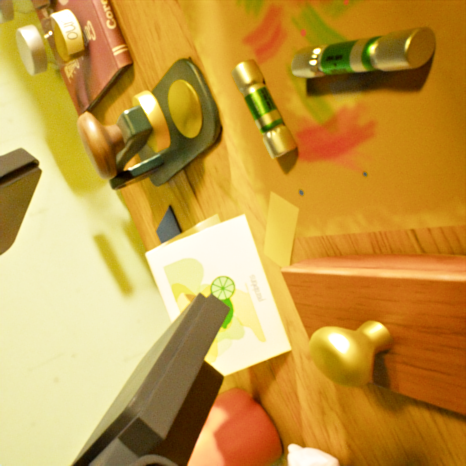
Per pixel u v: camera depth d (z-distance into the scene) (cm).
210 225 34.7
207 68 29.1
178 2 29.3
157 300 54.8
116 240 54.1
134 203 50.3
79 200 53.4
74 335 52.3
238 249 32.1
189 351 8.5
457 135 17.6
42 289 51.8
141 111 28.9
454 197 18.7
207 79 29.6
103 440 8.1
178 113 32.9
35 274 51.8
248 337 33.2
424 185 19.5
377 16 18.5
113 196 54.4
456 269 17.9
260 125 24.8
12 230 12.0
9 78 52.5
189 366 8.2
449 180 18.6
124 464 7.4
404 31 17.0
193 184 36.7
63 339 52.0
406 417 26.2
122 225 54.4
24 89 52.8
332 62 19.5
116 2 36.4
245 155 29.1
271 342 33.3
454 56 16.7
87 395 52.2
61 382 51.6
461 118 17.3
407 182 20.1
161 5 31.1
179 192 39.5
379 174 21.1
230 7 25.3
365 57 18.1
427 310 18.7
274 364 36.8
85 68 43.7
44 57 39.3
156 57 34.2
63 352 51.9
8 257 51.2
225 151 31.0
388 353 21.5
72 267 52.7
